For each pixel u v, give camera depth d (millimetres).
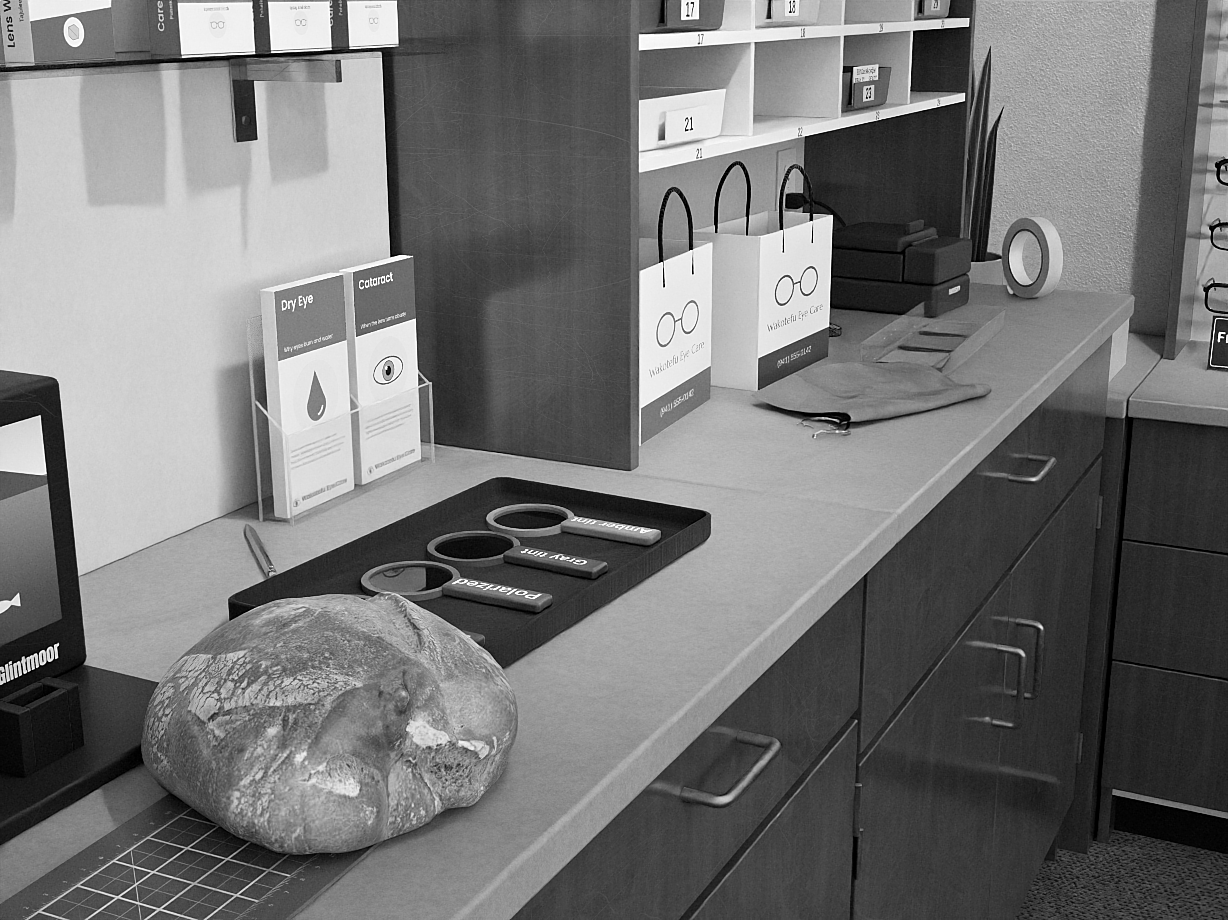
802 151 2464
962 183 2373
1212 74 2624
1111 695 2543
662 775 1031
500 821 850
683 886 1088
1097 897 2475
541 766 910
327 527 1319
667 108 1500
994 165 2748
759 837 1217
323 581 1184
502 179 1454
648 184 1999
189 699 835
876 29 1946
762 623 1116
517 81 1422
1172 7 2700
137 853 813
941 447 1545
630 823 995
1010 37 2831
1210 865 2565
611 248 1421
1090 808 2574
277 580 1146
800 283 1828
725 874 1165
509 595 1133
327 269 1433
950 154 2370
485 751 848
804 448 1543
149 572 1217
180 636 1096
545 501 1361
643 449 1542
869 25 1921
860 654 1395
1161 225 2794
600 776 898
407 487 1425
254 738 797
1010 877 2149
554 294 1459
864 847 1482
